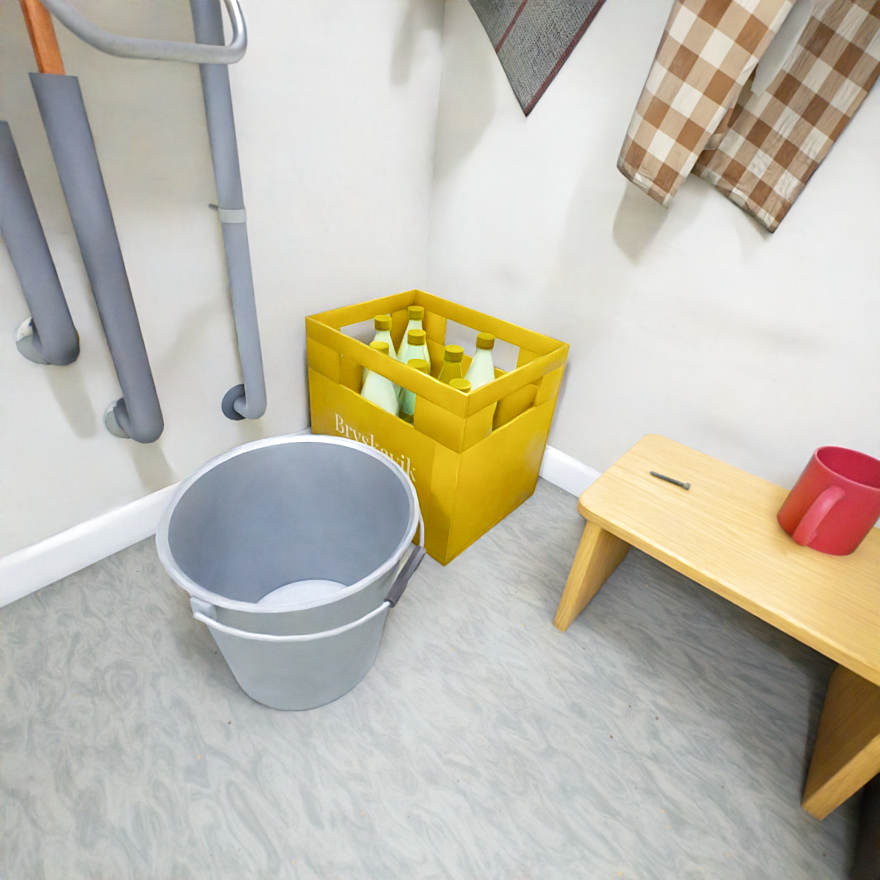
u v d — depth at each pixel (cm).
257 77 66.9
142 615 69.9
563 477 99.5
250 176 71.6
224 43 56.4
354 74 76.9
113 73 55.8
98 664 63.6
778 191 61.0
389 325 90.3
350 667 58.1
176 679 62.7
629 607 76.8
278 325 85.5
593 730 60.9
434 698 62.9
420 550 55.8
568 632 72.3
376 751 57.2
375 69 79.1
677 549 54.8
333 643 51.9
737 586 50.9
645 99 57.3
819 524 54.8
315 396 90.3
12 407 61.9
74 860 47.4
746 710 64.3
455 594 76.7
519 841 51.0
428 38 83.9
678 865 50.3
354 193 85.8
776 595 50.3
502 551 84.9
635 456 69.8
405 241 99.3
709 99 53.6
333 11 70.6
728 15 49.9
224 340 79.3
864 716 52.0
